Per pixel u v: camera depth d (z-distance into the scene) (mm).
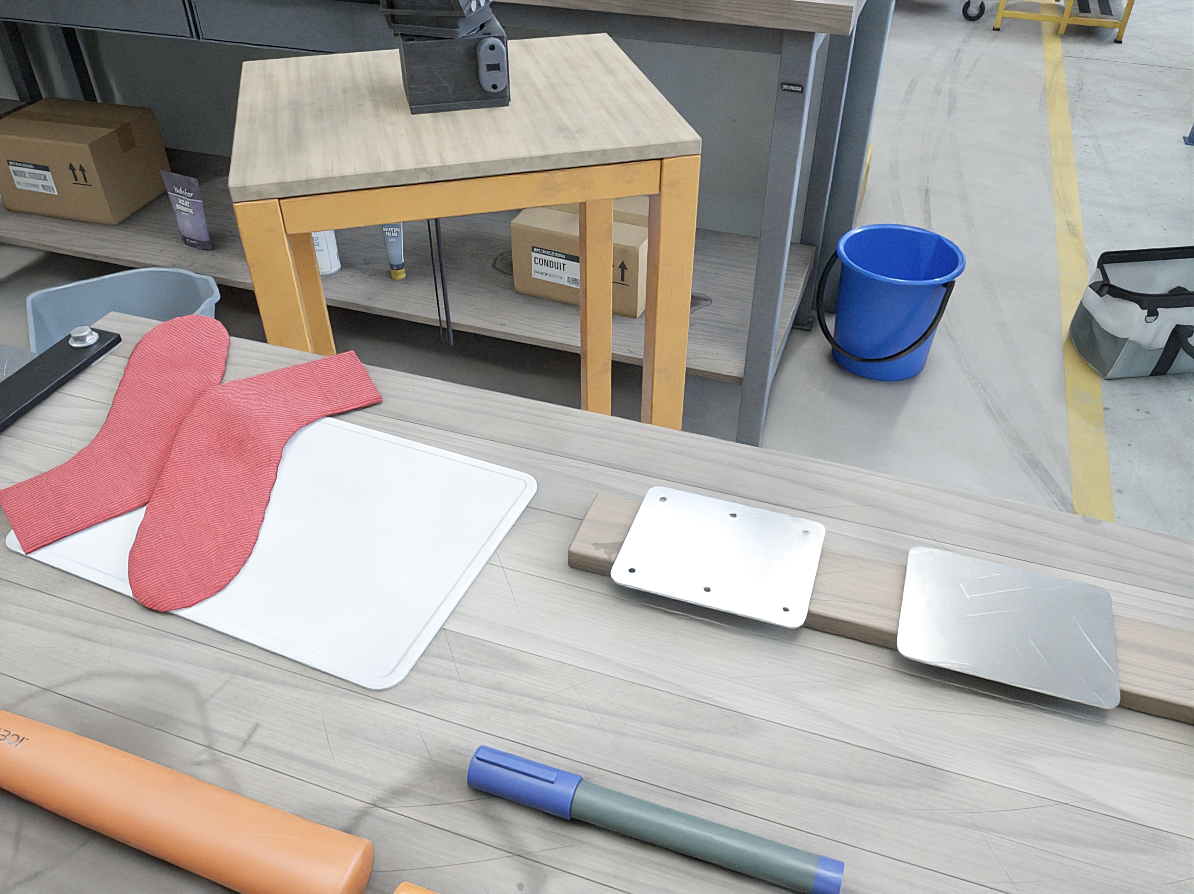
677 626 434
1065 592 432
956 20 4389
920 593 432
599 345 1342
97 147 2164
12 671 414
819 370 2173
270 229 814
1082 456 1935
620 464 523
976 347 2248
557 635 430
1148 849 351
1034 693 405
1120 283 2216
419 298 1993
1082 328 2200
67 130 2203
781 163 1451
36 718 395
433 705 401
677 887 341
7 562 465
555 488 508
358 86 970
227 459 518
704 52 2084
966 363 2196
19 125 2230
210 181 2456
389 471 516
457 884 342
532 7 1444
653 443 537
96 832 356
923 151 3171
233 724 394
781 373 2164
